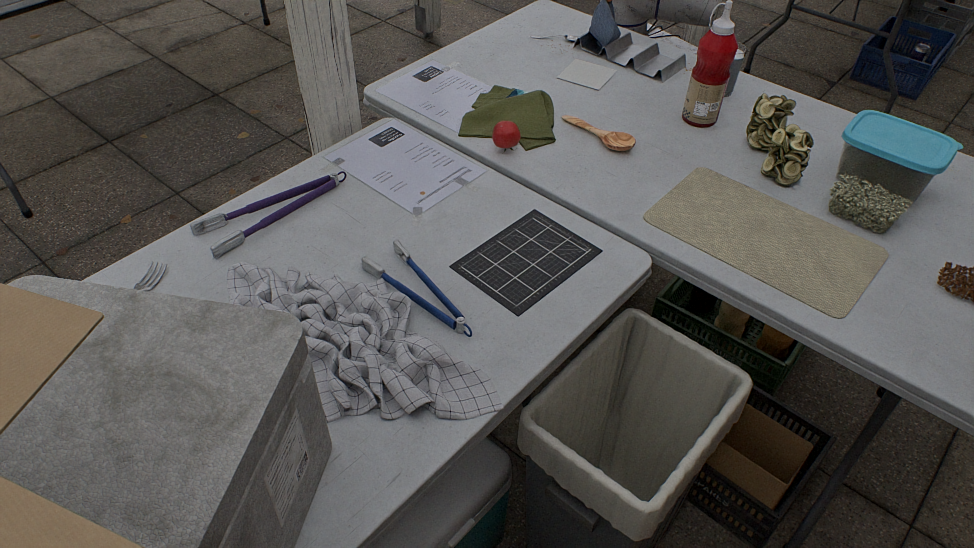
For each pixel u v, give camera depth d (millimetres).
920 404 1168
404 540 1370
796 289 1301
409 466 1035
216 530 706
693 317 2021
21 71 3278
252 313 884
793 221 1438
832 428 1965
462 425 1086
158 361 829
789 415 1808
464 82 1815
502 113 1679
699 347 1401
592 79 1832
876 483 1847
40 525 480
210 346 846
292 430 874
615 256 1361
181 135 2930
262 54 3428
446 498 1433
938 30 3339
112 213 2572
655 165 1573
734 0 3940
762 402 1852
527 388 1153
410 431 1078
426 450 1055
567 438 1513
